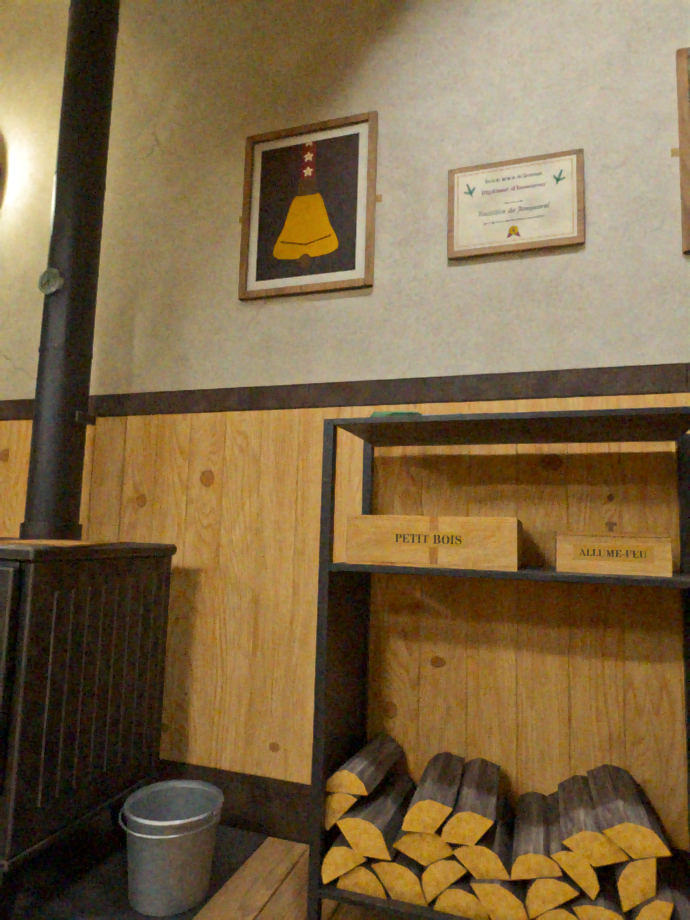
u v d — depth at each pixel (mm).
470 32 1601
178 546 1705
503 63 1562
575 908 1015
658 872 1053
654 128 1423
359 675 1422
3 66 2164
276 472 1634
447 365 1517
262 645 1589
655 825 1050
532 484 1419
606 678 1322
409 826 1119
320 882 1147
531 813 1203
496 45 1574
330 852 1148
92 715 1276
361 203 1637
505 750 1371
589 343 1414
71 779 1219
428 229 1575
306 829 1496
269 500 1631
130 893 1220
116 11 1725
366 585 1473
